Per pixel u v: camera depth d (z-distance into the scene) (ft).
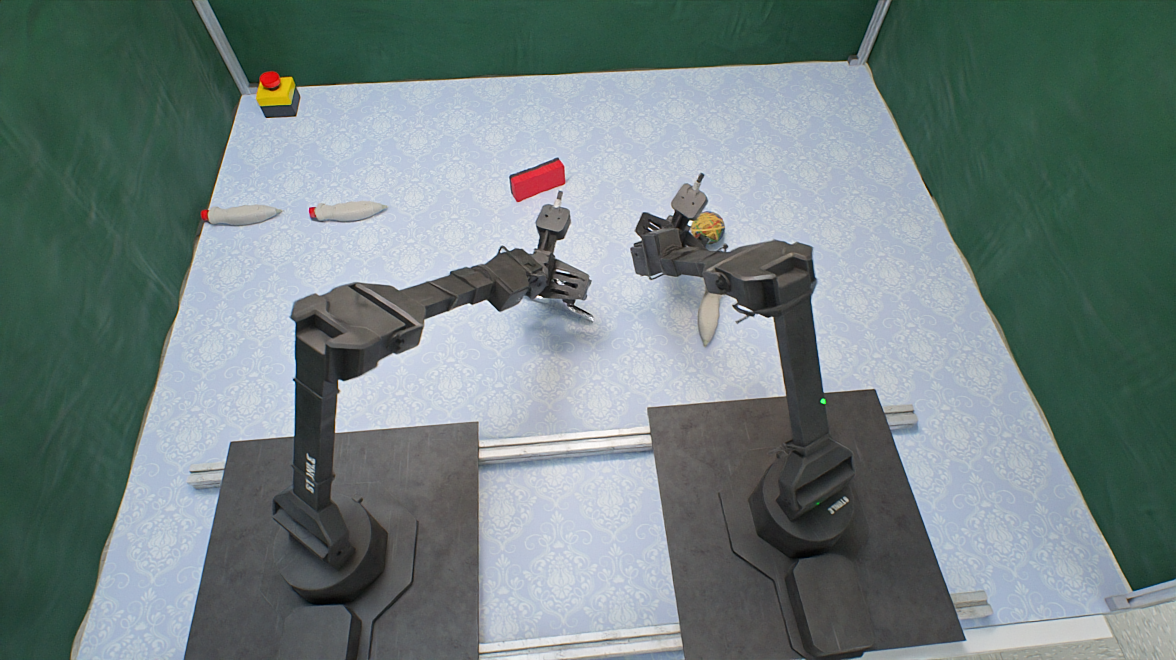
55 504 2.841
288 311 3.878
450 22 4.666
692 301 3.968
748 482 3.212
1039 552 3.202
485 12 4.647
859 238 4.259
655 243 3.126
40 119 2.931
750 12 4.836
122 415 3.330
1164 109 2.765
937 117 4.346
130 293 3.466
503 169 4.537
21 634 2.643
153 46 3.845
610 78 5.086
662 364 3.730
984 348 3.826
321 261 4.081
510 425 3.512
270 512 3.121
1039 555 3.195
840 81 5.117
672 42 4.972
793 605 2.890
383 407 3.556
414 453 3.293
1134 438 3.034
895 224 4.330
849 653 2.813
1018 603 3.074
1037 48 3.444
